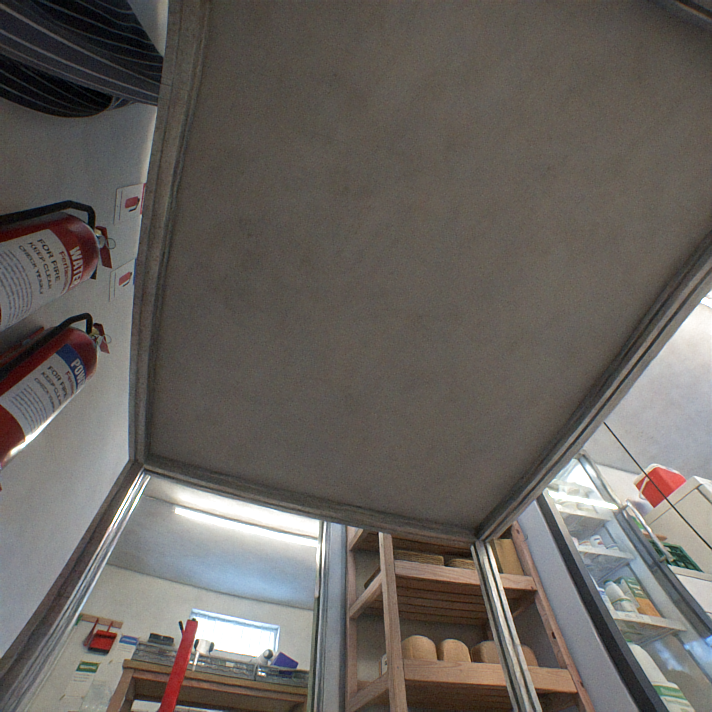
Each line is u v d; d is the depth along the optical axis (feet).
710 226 2.158
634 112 1.843
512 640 2.868
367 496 3.551
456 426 3.082
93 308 3.248
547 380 2.834
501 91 1.822
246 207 2.196
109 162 2.704
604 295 2.445
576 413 2.965
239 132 1.964
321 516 3.501
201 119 1.920
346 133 1.971
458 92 1.836
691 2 1.587
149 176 1.948
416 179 2.101
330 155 2.037
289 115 1.919
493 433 3.124
